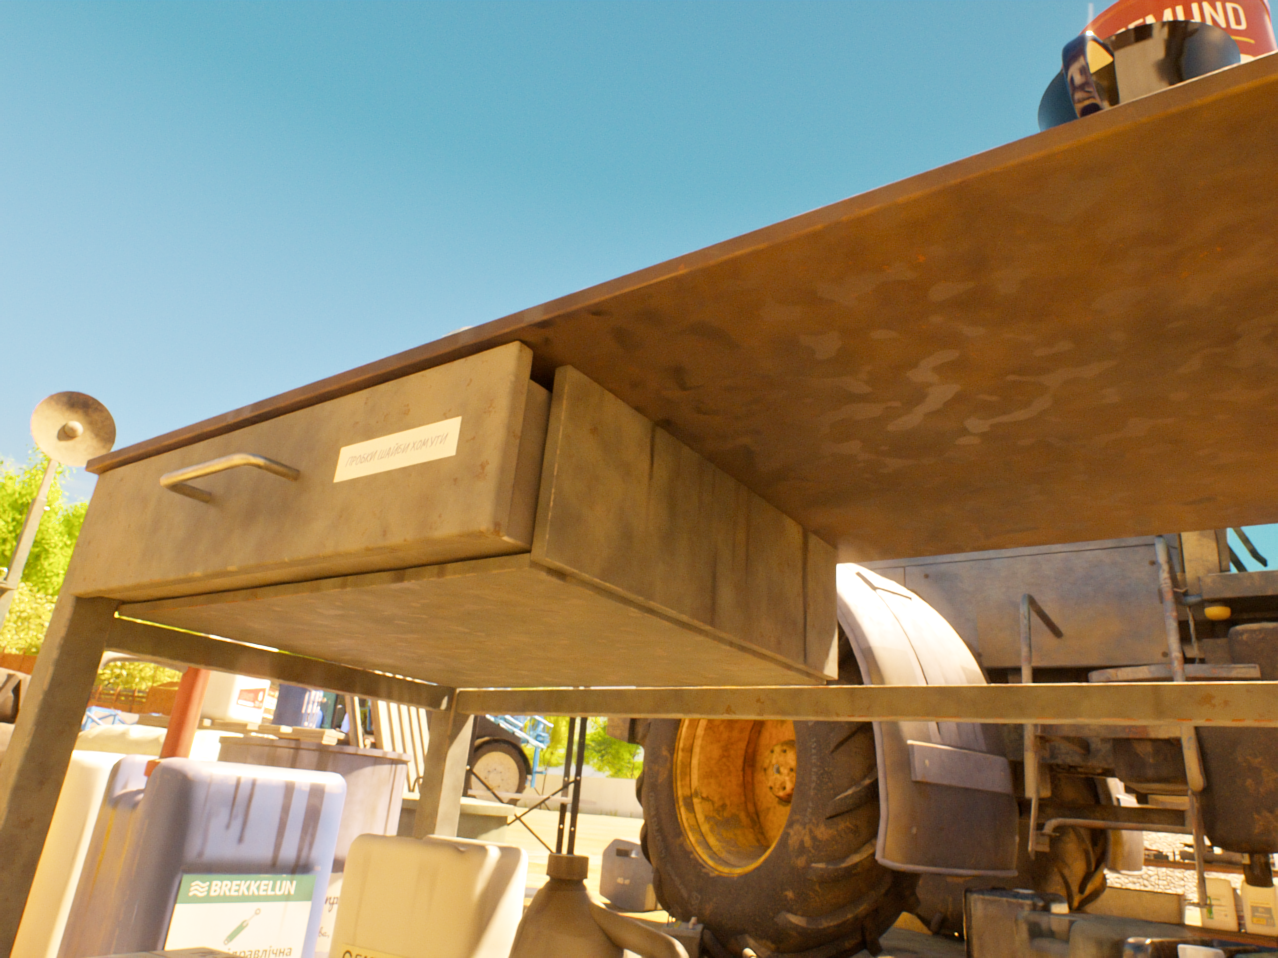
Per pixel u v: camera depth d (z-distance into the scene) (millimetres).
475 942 829
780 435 634
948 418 585
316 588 634
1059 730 2985
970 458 644
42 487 3068
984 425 591
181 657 855
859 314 476
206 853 1124
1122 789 4453
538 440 545
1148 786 2947
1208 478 642
